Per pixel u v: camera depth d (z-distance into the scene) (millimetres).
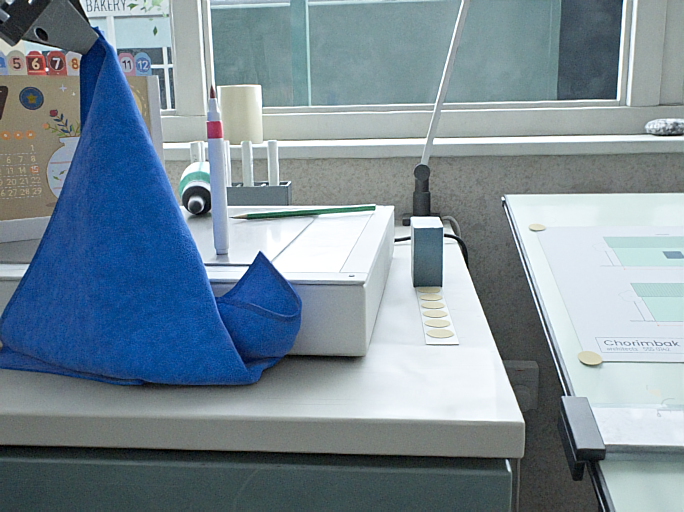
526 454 1172
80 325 461
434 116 1007
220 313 470
